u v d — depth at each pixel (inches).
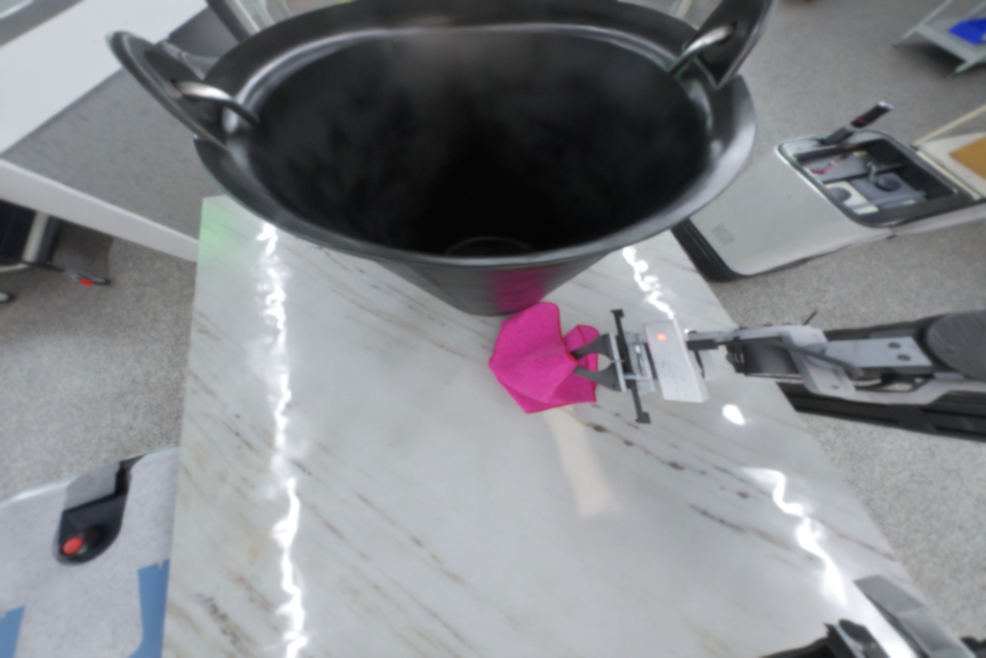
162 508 16.37
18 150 22.04
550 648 9.35
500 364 12.19
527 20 6.29
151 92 3.47
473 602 9.78
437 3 6.09
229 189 3.70
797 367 6.42
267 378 12.67
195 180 33.58
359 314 13.91
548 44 6.59
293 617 9.59
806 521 10.77
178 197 32.49
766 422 12.14
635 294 14.48
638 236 3.49
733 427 12.05
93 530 15.74
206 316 13.80
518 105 8.16
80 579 14.97
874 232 29.30
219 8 8.31
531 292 7.33
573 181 9.64
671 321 7.18
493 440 11.77
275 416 12.06
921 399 5.54
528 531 10.57
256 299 14.18
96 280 45.61
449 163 10.08
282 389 12.49
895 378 6.36
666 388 6.96
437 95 7.77
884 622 9.67
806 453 11.68
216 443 11.63
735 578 10.09
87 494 17.58
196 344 13.25
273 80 5.31
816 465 11.51
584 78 6.91
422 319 13.84
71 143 24.32
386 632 9.46
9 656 13.89
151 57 3.54
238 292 14.32
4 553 15.55
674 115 5.78
